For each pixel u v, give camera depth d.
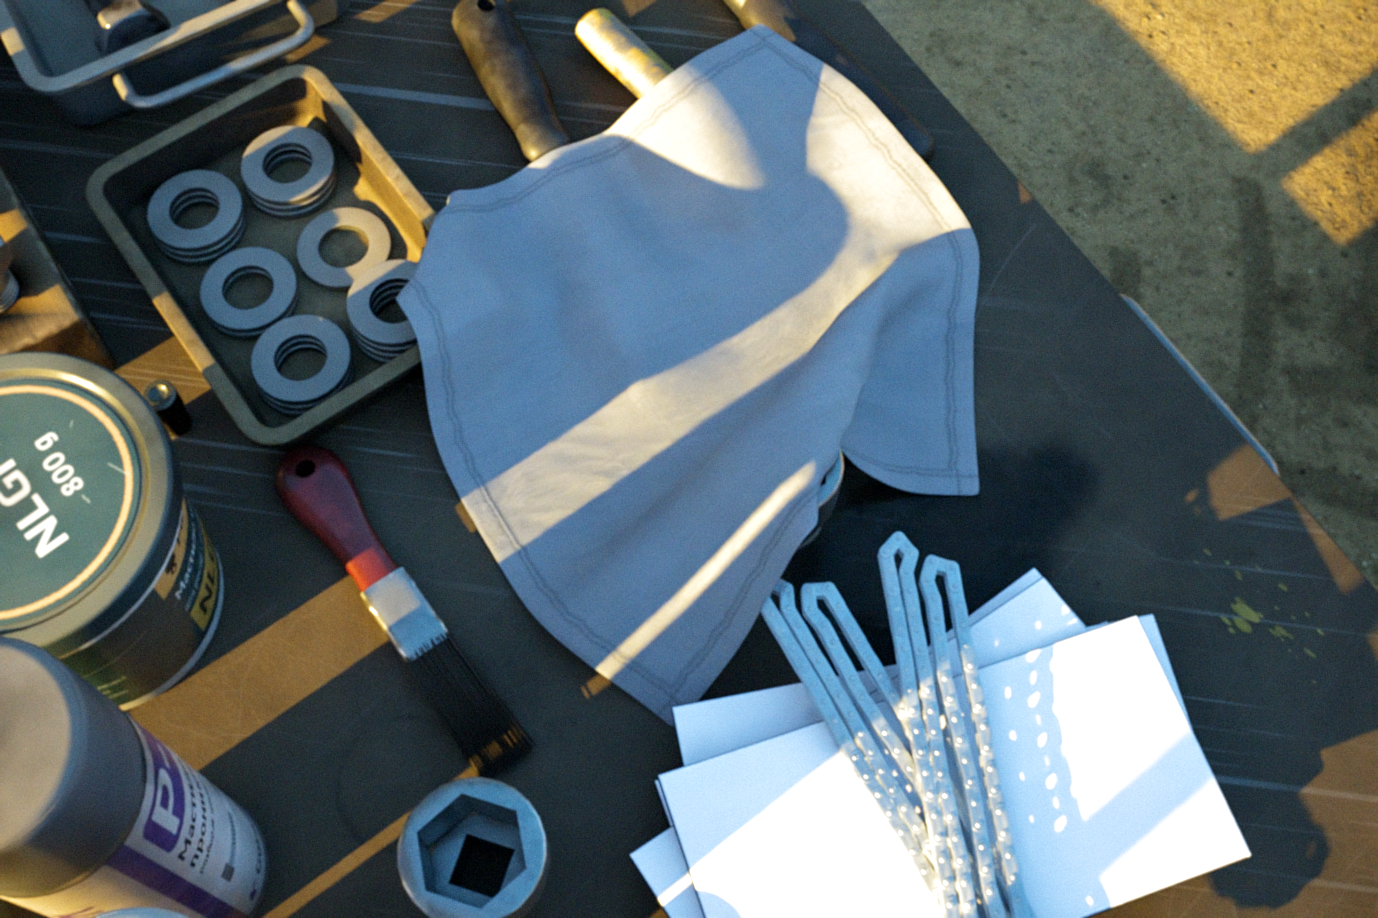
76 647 0.512
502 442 0.654
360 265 0.685
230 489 0.645
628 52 0.717
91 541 0.518
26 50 0.690
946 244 0.693
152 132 0.726
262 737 0.599
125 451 0.532
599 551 0.623
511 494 0.644
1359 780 0.597
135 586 0.514
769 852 0.545
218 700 0.606
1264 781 0.597
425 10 0.760
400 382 0.656
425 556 0.633
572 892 0.575
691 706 0.586
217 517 0.640
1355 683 0.614
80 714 0.400
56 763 0.393
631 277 0.679
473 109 0.733
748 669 0.614
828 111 0.710
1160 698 0.573
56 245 0.697
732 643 0.591
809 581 0.631
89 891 0.440
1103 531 0.642
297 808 0.587
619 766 0.596
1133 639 0.583
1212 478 0.653
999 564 0.635
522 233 0.691
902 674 0.563
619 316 0.669
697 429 0.657
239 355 0.670
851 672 0.569
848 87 0.711
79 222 0.703
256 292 0.684
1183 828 0.551
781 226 0.701
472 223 0.673
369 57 0.746
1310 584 0.633
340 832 0.584
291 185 0.694
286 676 0.610
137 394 0.541
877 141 0.701
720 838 0.548
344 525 0.624
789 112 0.705
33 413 0.538
